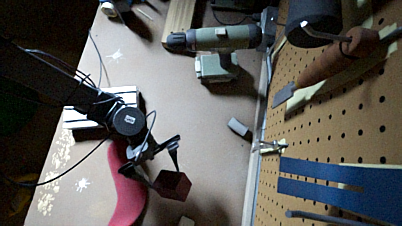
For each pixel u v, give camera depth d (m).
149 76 0.745
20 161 1.570
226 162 0.671
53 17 1.853
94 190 0.659
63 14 1.863
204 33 0.508
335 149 0.233
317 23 0.221
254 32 0.506
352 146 0.207
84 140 0.696
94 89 0.460
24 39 1.811
